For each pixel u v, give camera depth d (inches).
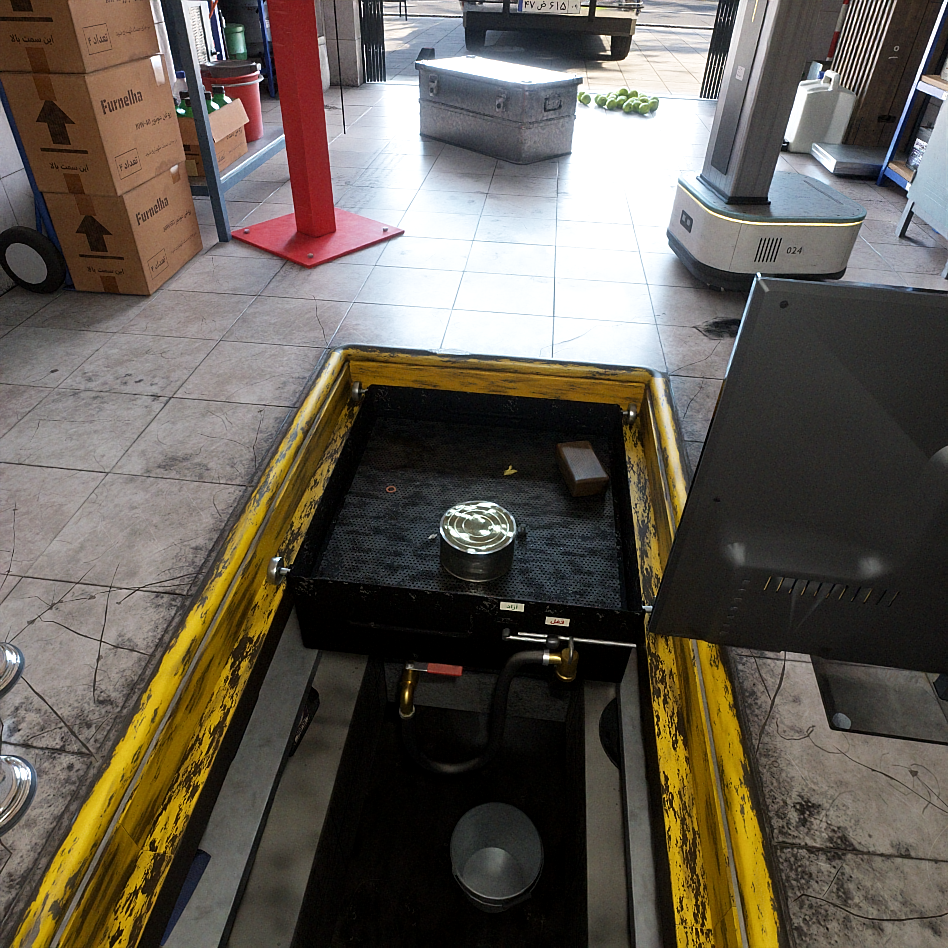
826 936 28.85
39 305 75.26
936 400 27.03
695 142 143.20
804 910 29.67
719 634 36.85
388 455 63.52
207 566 45.10
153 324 72.09
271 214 100.45
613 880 64.97
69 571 44.43
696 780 36.63
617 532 56.07
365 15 178.84
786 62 67.84
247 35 165.69
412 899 83.34
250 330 71.44
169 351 67.59
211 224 96.67
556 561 53.35
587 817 69.70
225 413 59.24
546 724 102.63
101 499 50.06
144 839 34.12
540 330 72.85
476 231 96.40
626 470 57.08
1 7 59.55
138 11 69.26
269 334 70.82
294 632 64.89
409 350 65.53
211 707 40.17
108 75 65.20
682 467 52.07
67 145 66.52
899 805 33.42
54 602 42.33
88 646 39.84
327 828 72.52
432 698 102.95
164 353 67.26
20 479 51.63
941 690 37.59
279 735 56.54
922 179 93.38
